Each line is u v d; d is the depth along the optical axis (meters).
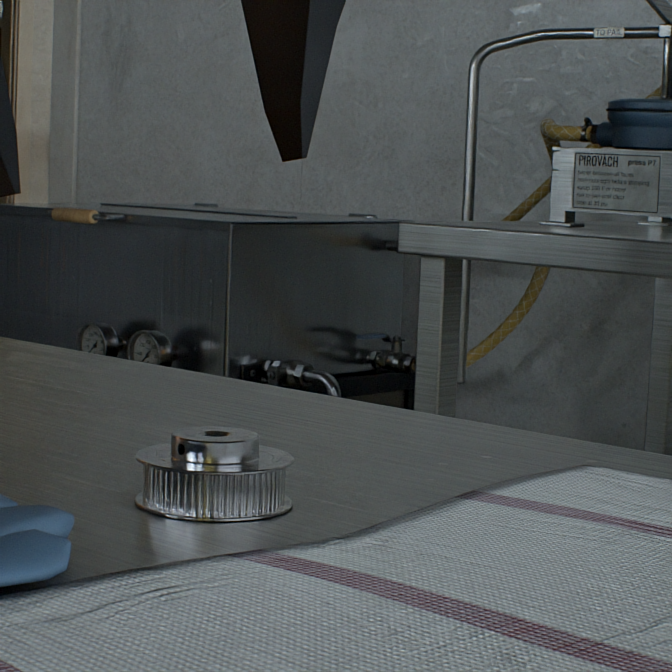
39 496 0.409
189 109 3.156
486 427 0.546
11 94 7.615
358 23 2.831
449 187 2.715
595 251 1.709
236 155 3.072
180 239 2.373
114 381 0.621
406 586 0.332
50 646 0.280
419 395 1.935
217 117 3.101
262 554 0.354
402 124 2.777
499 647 0.293
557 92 2.546
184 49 3.154
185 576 0.332
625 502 0.423
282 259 2.387
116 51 3.301
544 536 0.381
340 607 0.315
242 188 3.067
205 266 2.339
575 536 0.383
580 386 2.558
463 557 0.358
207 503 0.391
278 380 2.323
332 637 0.295
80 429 0.511
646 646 0.296
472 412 2.716
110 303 2.499
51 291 2.604
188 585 0.325
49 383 0.609
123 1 3.275
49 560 0.318
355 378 2.515
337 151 2.888
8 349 0.707
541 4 2.554
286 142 0.425
